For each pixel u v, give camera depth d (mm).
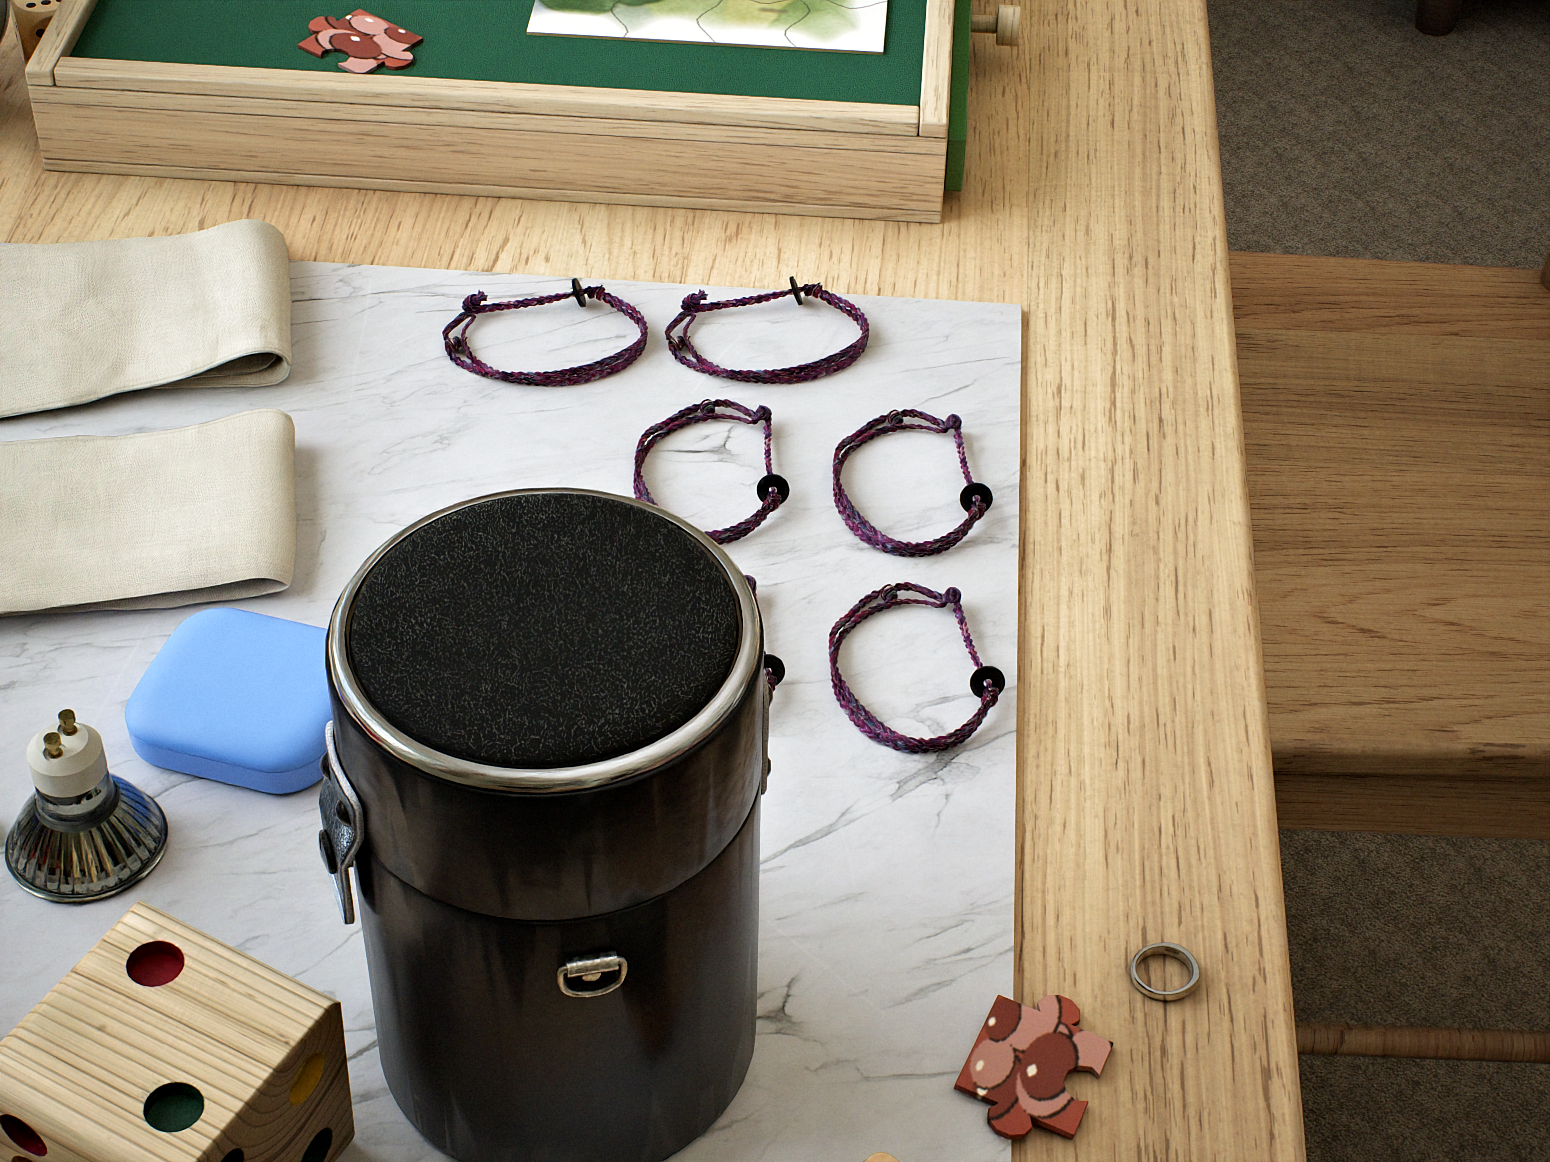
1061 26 1206
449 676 642
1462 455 1430
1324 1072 1682
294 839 830
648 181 1085
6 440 971
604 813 632
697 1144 749
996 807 846
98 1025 690
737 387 1002
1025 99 1160
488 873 644
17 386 984
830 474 966
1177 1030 785
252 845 828
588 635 652
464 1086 711
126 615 903
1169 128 1145
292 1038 690
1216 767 865
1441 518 1391
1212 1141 756
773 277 1059
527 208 1091
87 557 909
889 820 841
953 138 1077
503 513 685
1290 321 1515
